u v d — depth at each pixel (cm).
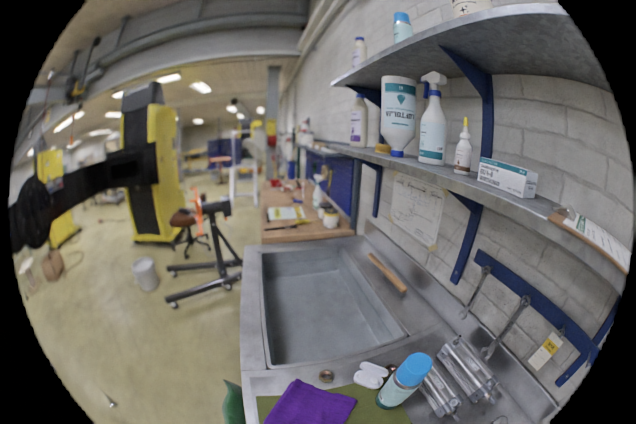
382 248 98.1
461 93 45.8
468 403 23.8
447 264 58.9
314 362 45.0
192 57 200.4
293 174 274.4
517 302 30.8
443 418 22.6
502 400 18.6
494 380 23.5
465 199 43.5
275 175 333.2
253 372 39.7
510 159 34.7
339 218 145.6
